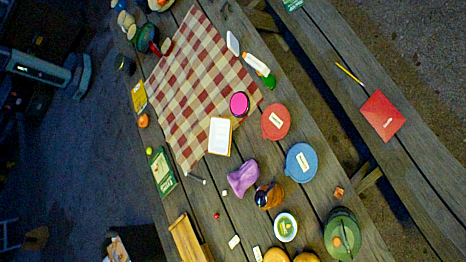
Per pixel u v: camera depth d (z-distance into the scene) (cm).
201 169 99.2
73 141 296.7
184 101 108.4
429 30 121.9
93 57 297.3
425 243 111.2
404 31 128.1
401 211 118.3
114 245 160.6
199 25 110.2
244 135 91.5
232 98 91.5
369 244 65.5
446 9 119.4
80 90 279.6
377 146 93.2
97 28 303.4
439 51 118.5
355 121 99.1
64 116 320.1
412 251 113.3
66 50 297.7
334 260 69.8
